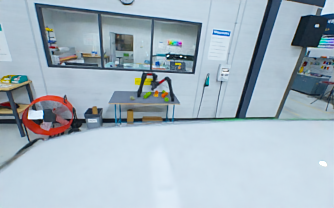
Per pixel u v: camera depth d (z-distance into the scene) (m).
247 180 0.264
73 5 2.280
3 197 0.242
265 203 0.223
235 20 2.776
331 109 5.120
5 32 2.263
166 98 2.486
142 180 0.260
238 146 0.364
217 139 0.394
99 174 0.270
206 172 0.281
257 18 2.831
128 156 0.321
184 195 0.233
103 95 2.893
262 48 2.944
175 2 2.498
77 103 2.866
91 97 2.868
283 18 2.917
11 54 2.384
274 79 3.429
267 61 3.219
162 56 7.270
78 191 0.236
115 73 2.775
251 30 2.899
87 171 0.277
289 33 3.059
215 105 3.422
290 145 0.375
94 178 0.261
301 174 0.280
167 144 0.368
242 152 0.342
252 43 3.005
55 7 2.268
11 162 0.385
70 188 0.242
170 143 0.372
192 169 0.287
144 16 2.517
